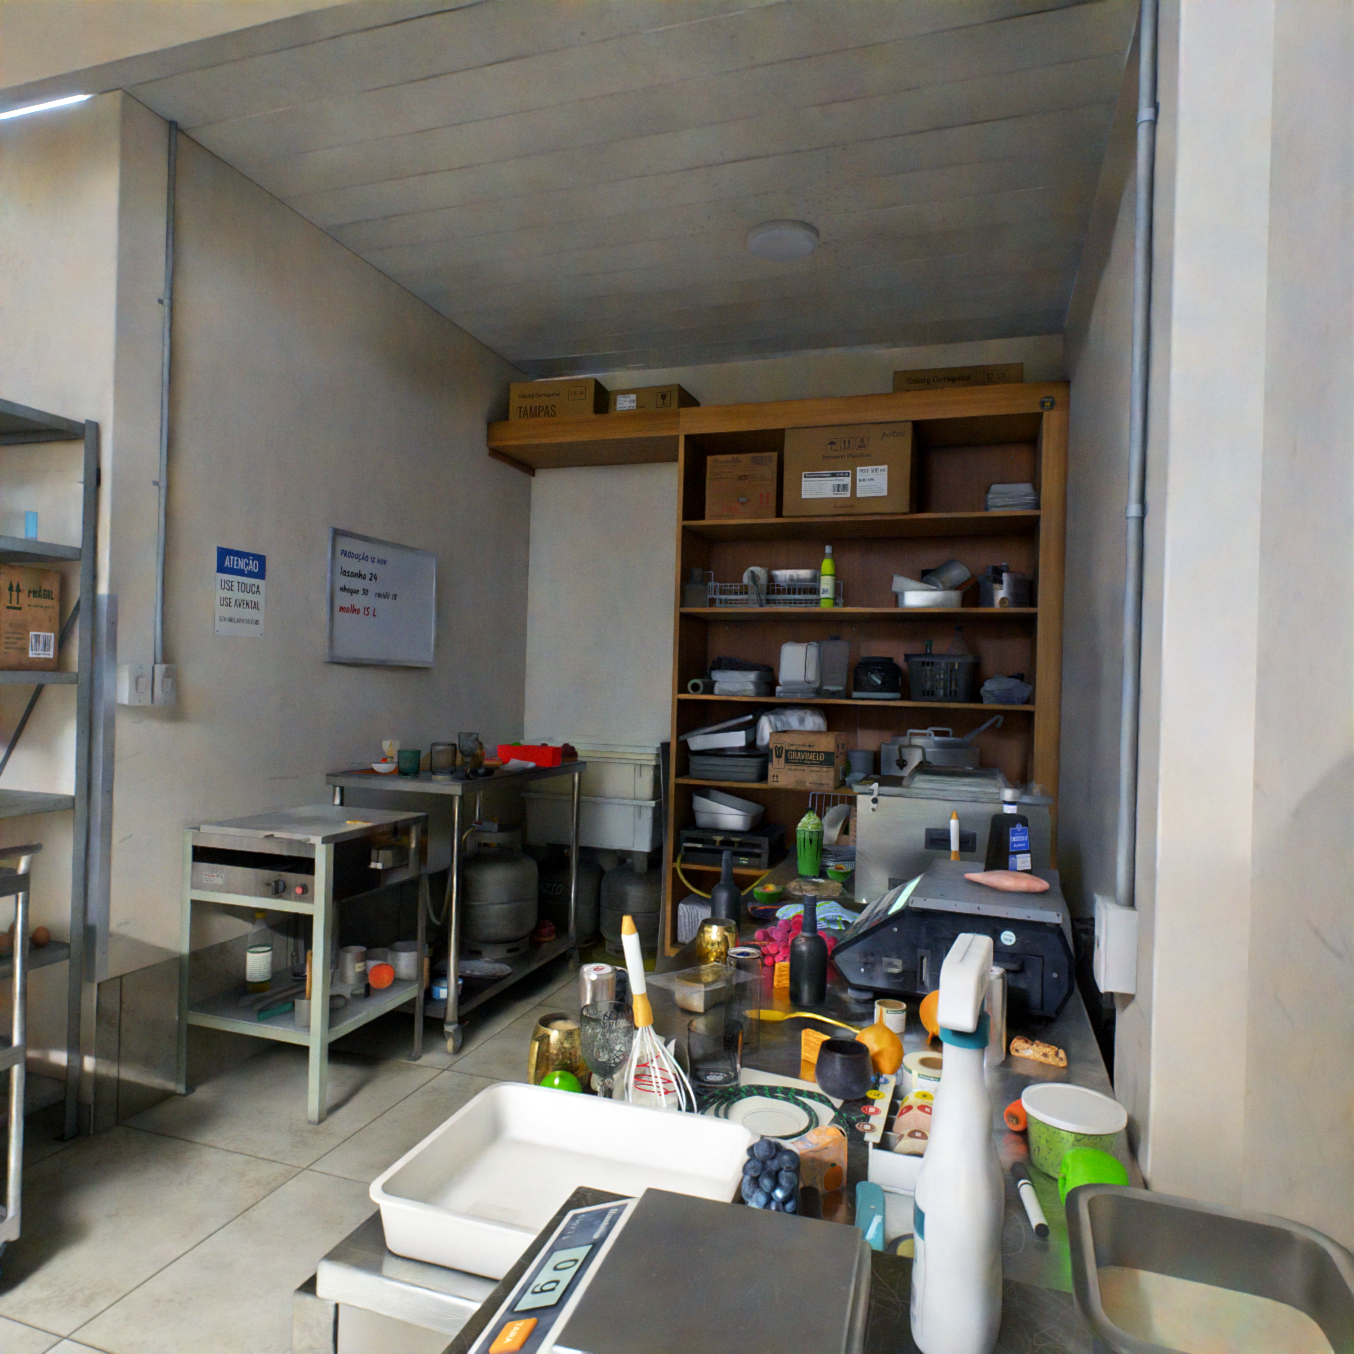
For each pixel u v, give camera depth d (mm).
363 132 2699
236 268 2930
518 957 3694
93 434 2508
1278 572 1012
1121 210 2324
